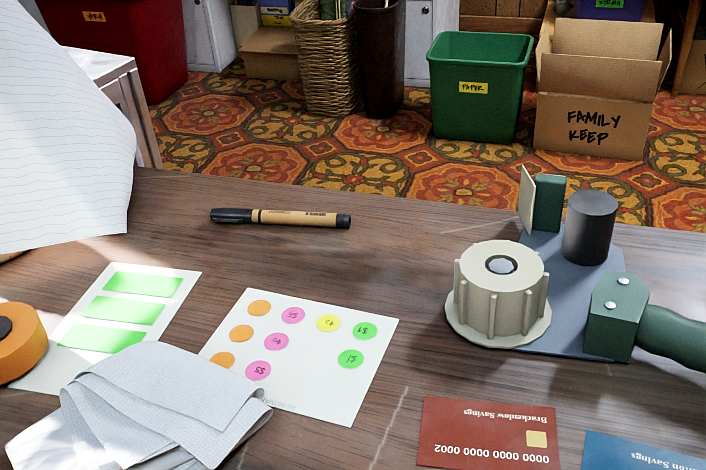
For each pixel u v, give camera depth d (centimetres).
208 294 55.9
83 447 42.7
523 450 41.8
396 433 43.5
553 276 54.2
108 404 44.2
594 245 53.6
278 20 286.9
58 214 58.9
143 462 41.4
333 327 51.6
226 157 226.8
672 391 44.9
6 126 57.4
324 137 233.9
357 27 224.8
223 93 269.4
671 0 272.7
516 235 59.7
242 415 43.0
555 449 41.7
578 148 213.2
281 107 255.6
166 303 55.2
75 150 60.7
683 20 247.9
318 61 232.3
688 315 50.5
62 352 51.3
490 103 214.0
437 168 212.5
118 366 45.4
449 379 46.9
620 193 194.9
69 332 53.0
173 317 53.8
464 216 62.6
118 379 44.7
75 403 43.3
